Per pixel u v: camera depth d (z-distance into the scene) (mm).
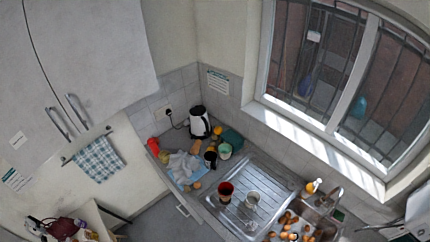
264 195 839
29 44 185
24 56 187
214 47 906
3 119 173
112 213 1134
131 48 479
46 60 263
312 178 824
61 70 322
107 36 390
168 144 1142
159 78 955
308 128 847
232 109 1099
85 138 752
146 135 1109
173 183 915
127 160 1087
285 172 932
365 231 518
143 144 1127
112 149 895
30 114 275
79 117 413
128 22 414
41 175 546
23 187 420
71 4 233
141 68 552
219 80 1034
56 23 230
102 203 1056
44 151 358
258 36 765
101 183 896
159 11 706
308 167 813
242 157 1040
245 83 914
